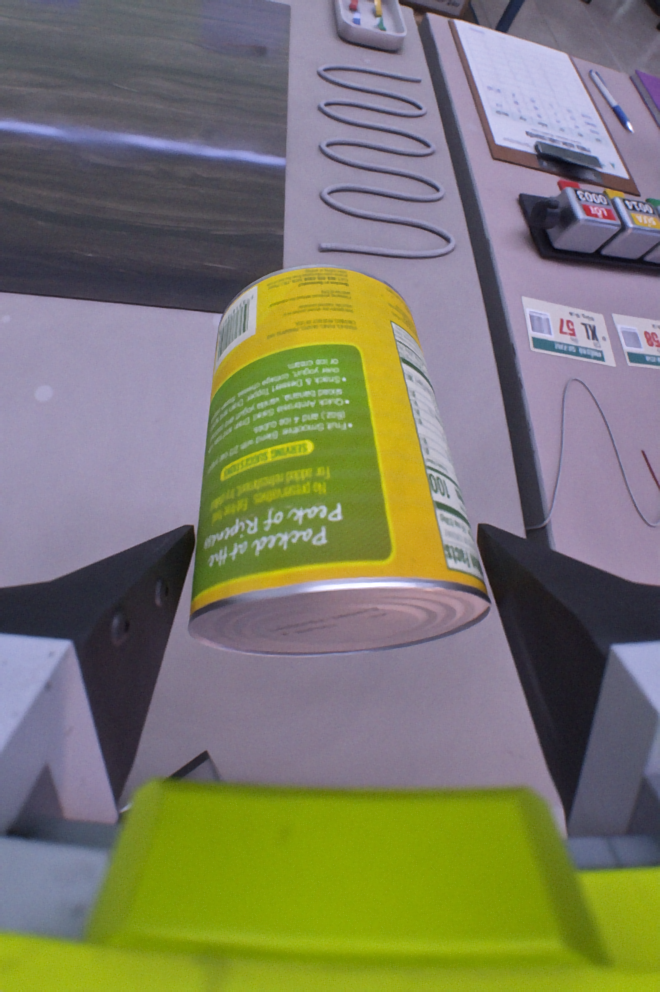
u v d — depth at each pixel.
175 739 0.242
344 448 0.108
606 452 0.389
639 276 0.504
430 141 0.512
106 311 0.346
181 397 0.330
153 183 0.405
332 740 0.258
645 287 0.499
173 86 0.467
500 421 0.379
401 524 0.097
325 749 0.255
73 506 0.284
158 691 0.251
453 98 0.575
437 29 0.653
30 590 0.081
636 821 0.051
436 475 0.113
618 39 3.050
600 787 0.059
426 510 0.102
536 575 0.085
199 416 0.327
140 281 0.360
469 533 0.112
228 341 0.151
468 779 0.262
